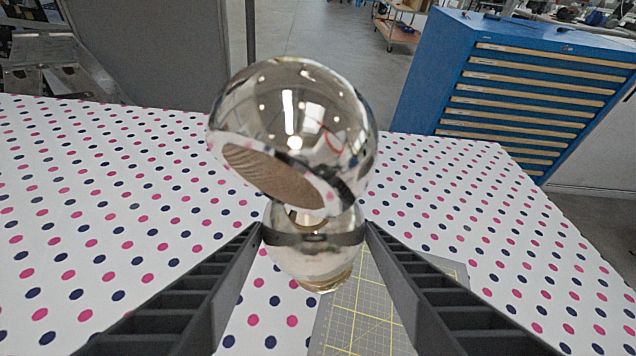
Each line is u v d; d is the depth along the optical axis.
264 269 0.402
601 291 0.448
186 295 0.092
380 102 2.936
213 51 1.630
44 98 0.664
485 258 0.469
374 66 3.815
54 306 0.331
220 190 0.509
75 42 1.293
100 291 0.350
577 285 0.451
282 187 0.083
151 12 1.495
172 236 0.423
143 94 1.801
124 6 1.476
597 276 0.470
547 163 1.909
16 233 0.395
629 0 8.626
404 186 0.586
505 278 0.443
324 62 3.675
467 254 0.470
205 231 0.438
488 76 1.503
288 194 0.086
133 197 0.471
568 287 0.446
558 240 0.523
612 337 0.391
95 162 0.523
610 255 1.676
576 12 4.860
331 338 0.340
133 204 0.460
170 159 0.556
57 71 1.024
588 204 2.038
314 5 6.751
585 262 0.490
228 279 0.104
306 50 3.968
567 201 2.033
